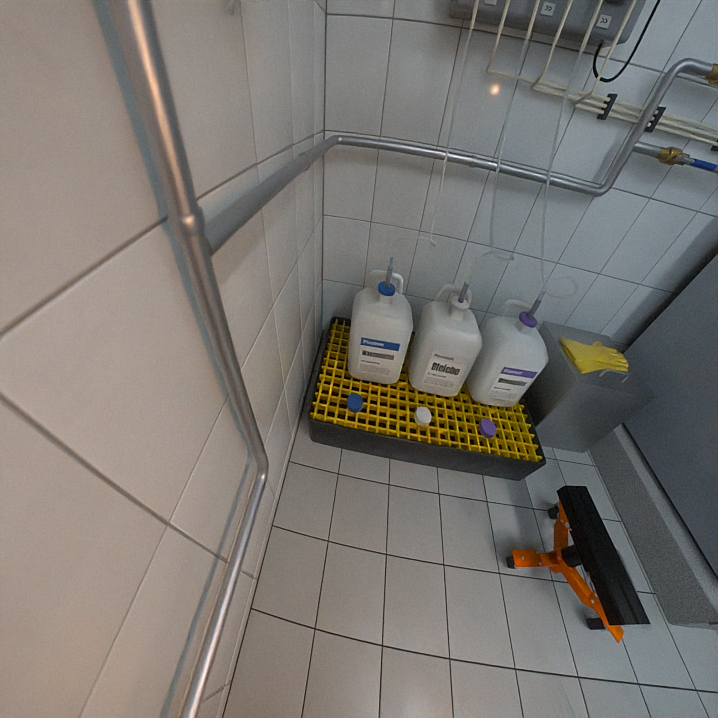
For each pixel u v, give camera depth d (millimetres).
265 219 454
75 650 166
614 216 731
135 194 187
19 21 100
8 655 123
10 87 102
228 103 285
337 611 640
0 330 115
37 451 137
